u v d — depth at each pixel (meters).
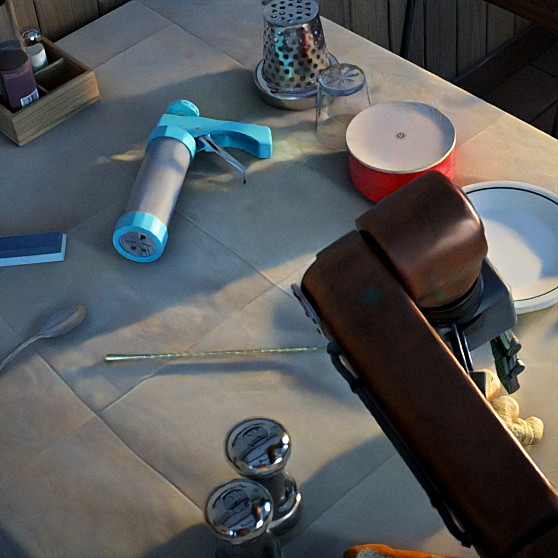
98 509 1.035
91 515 1.030
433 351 0.745
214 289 1.250
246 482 0.910
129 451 1.087
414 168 1.285
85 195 1.390
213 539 1.001
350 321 0.770
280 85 1.481
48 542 1.008
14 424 1.121
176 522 1.019
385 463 1.052
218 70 1.569
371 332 0.761
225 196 1.367
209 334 1.199
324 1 2.131
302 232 1.308
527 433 1.032
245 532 0.878
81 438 1.103
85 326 1.221
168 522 1.019
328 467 1.055
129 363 1.176
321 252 0.810
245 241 1.305
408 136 1.333
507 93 2.683
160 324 1.216
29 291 1.269
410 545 0.979
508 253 1.232
